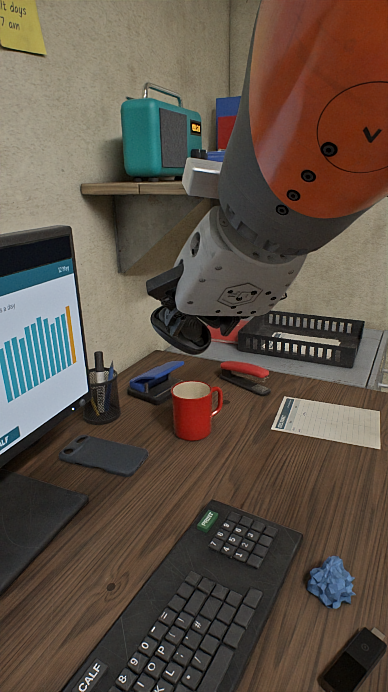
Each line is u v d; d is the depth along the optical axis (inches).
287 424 35.73
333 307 62.22
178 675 17.22
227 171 11.23
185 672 17.33
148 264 47.74
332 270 60.57
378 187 9.26
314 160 8.81
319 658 18.53
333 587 20.51
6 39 28.45
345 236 58.31
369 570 22.58
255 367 40.82
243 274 14.07
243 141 10.08
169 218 38.76
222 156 42.80
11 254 23.32
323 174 9.03
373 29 6.60
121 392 41.54
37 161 32.39
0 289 22.94
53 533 24.66
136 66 40.91
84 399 31.16
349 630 19.64
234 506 27.07
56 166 34.09
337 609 20.60
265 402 39.27
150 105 32.89
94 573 22.68
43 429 27.53
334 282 60.99
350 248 58.53
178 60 47.01
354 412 37.33
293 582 21.99
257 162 9.88
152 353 50.48
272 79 8.30
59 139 33.95
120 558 23.54
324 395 40.32
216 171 14.83
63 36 32.81
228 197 11.52
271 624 19.96
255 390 40.80
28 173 31.83
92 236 39.00
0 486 28.36
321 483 28.94
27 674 18.13
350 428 35.02
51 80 32.43
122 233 41.59
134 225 40.67
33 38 30.31
